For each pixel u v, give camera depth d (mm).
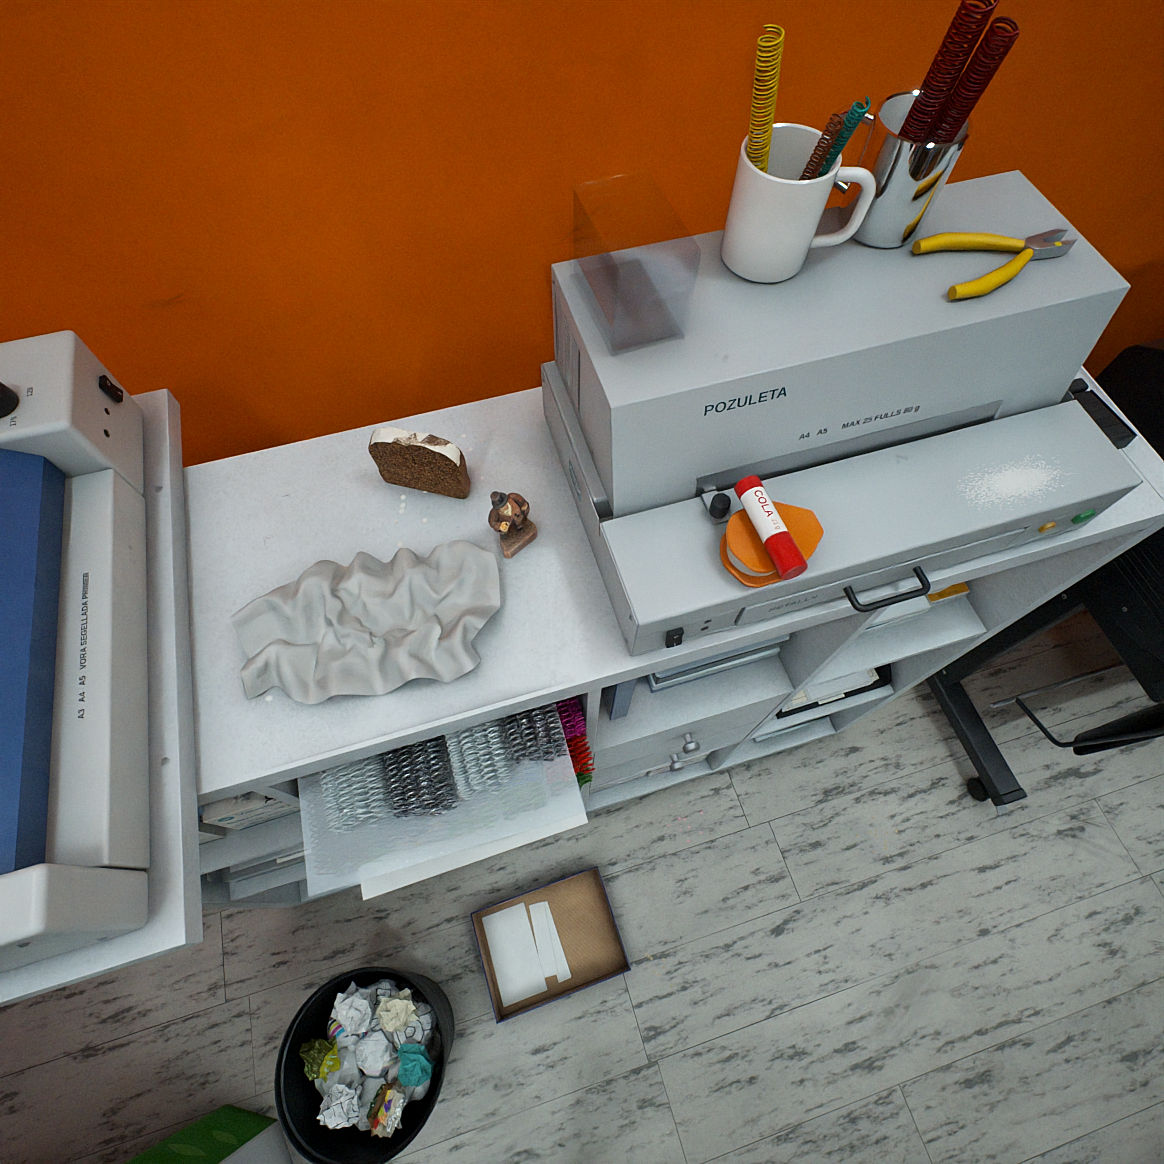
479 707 646
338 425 1101
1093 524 744
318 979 1503
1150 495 761
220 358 924
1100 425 767
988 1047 1451
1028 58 888
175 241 771
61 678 561
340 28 644
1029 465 667
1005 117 959
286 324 908
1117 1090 1418
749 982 1504
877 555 620
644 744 1074
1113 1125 1391
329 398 1045
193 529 735
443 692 653
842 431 643
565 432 687
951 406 662
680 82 782
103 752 533
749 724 1212
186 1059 1435
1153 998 1494
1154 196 1202
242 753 626
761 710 1119
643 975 1509
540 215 878
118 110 649
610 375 556
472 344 1035
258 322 893
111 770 531
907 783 1702
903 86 870
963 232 616
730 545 585
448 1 650
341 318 925
